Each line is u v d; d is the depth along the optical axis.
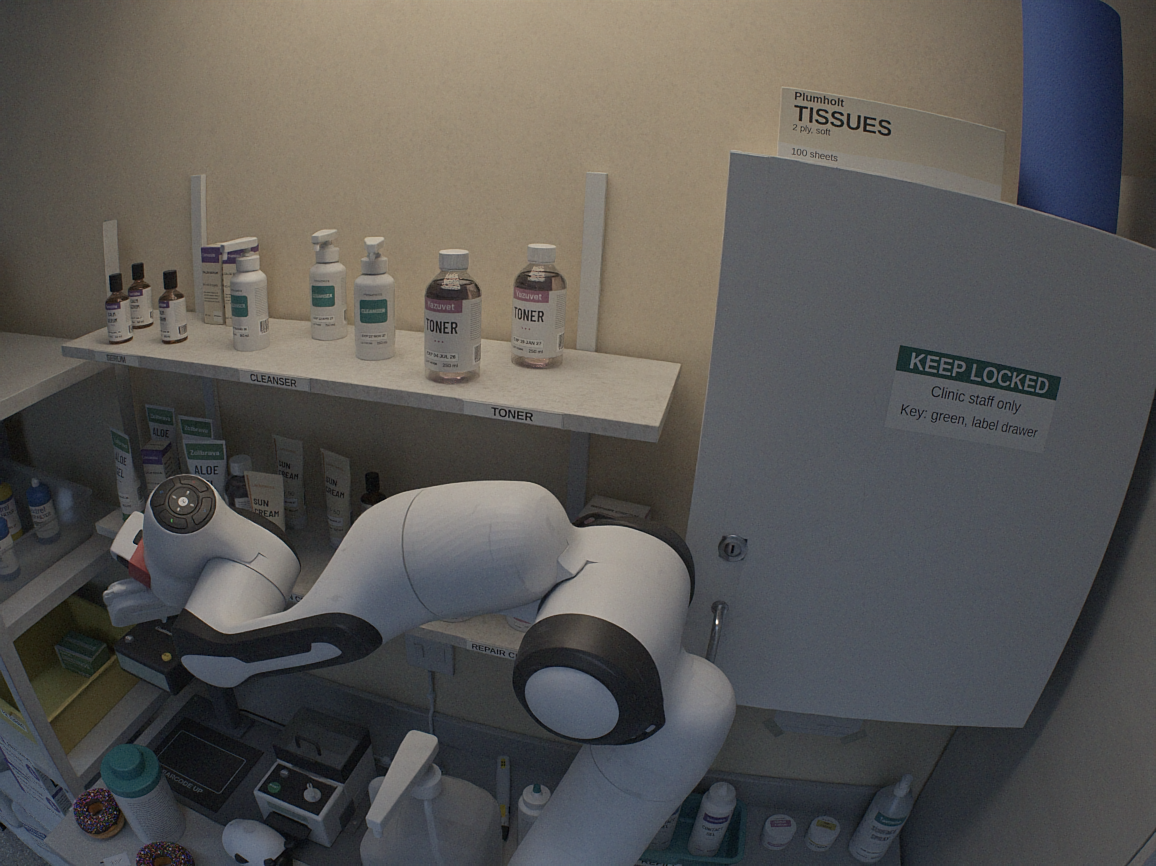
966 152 0.548
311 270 0.871
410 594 0.551
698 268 0.843
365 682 1.254
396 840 0.786
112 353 0.841
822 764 1.064
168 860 0.858
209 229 0.997
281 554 0.695
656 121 0.791
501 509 0.528
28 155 1.051
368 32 0.829
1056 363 0.526
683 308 0.866
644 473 0.958
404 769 0.737
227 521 0.657
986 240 0.511
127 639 0.968
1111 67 0.457
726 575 0.688
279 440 1.006
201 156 0.956
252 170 0.943
